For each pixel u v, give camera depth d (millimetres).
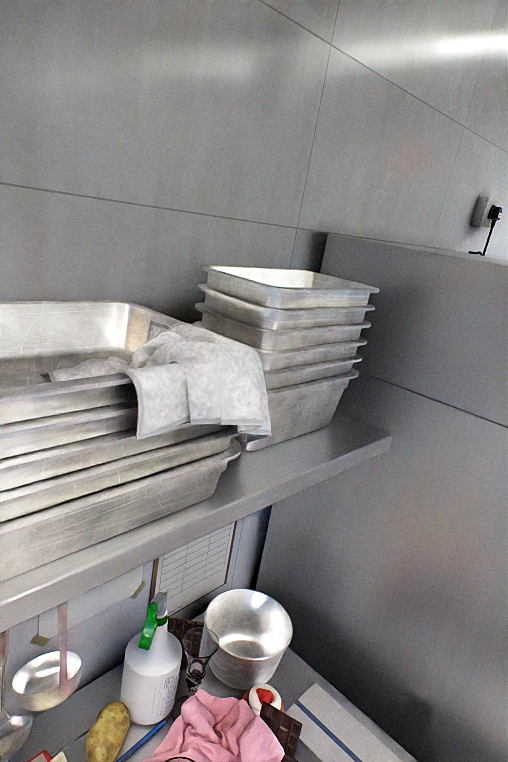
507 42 1317
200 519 547
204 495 568
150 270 757
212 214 806
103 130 637
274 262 952
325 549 1090
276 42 786
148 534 505
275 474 662
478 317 815
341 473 1036
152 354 532
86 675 960
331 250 984
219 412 459
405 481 940
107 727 829
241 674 936
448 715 944
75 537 451
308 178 942
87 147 630
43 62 565
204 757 805
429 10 1036
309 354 708
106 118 635
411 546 949
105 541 485
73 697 915
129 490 456
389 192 1156
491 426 823
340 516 1051
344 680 1101
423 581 942
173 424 455
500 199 1638
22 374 551
